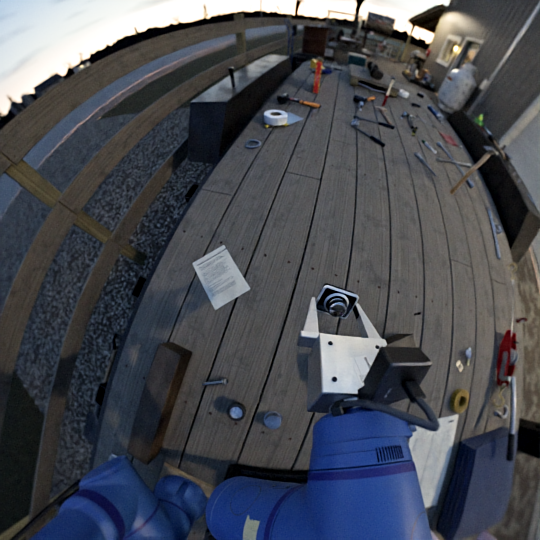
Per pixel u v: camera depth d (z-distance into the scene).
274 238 0.721
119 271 1.241
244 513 0.076
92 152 2.104
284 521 0.058
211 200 0.809
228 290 0.635
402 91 1.564
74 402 0.747
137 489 0.184
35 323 0.981
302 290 0.633
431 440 0.346
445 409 0.394
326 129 1.065
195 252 0.700
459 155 1.065
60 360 0.582
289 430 0.431
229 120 0.949
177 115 2.300
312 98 1.305
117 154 0.777
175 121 2.209
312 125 1.083
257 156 0.934
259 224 0.748
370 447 0.085
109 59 0.456
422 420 0.065
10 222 1.613
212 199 0.811
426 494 0.229
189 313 0.600
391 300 0.605
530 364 0.683
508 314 0.513
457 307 0.568
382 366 0.108
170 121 2.225
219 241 0.718
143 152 1.908
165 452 0.372
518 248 0.682
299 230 0.735
